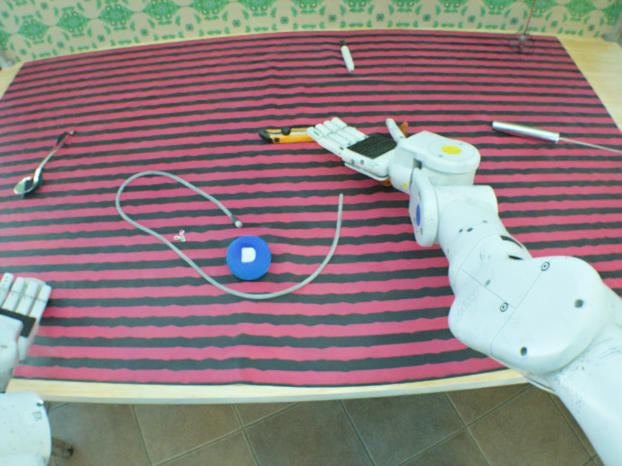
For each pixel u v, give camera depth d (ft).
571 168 2.688
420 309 2.171
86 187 2.656
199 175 2.684
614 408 0.774
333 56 3.327
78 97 3.181
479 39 3.516
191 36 3.571
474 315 1.201
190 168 2.718
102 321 2.151
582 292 0.923
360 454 4.187
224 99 3.086
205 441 4.267
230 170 2.701
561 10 3.425
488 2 3.398
